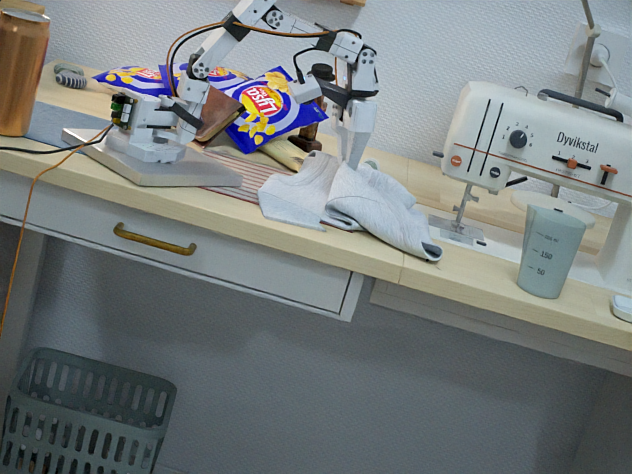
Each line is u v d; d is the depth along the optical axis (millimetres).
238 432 2505
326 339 2445
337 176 1861
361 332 2437
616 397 2262
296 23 1786
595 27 2184
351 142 1856
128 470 2192
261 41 2313
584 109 2302
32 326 2480
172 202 1709
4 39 1728
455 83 2308
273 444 2506
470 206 2118
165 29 2319
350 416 2481
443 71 2304
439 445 2483
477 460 2486
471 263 1807
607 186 1869
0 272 2457
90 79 2239
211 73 2145
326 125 2343
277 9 1787
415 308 1874
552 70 2289
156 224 1749
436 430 2476
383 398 2467
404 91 2318
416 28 2288
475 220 2041
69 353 2363
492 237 1971
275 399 2482
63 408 2156
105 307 2460
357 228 1789
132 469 2191
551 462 2477
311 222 1766
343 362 2454
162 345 2471
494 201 2199
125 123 1762
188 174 1770
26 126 1784
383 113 2330
